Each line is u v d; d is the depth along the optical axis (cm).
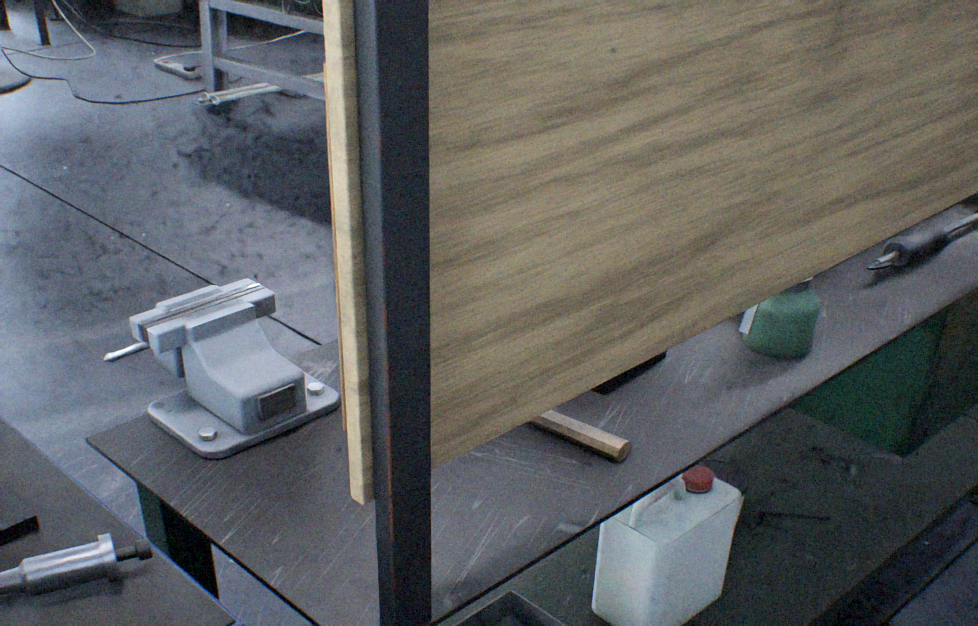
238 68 438.2
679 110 91.8
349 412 81.5
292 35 559.1
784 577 186.2
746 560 189.8
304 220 358.4
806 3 97.9
